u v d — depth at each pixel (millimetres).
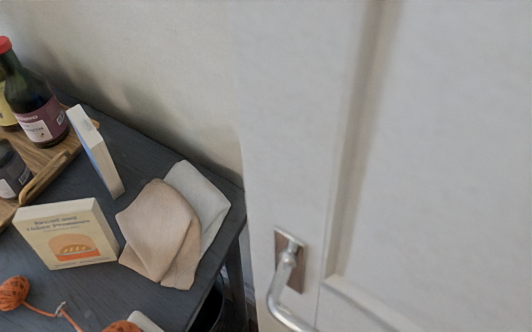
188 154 957
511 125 266
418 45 268
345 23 278
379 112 328
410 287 446
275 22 311
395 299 478
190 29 666
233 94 713
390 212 388
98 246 718
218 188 845
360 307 528
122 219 794
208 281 725
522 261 335
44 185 849
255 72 361
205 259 749
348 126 346
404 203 369
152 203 804
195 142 902
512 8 222
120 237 783
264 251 588
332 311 581
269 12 308
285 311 499
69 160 889
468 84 264
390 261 437
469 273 379
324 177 403
